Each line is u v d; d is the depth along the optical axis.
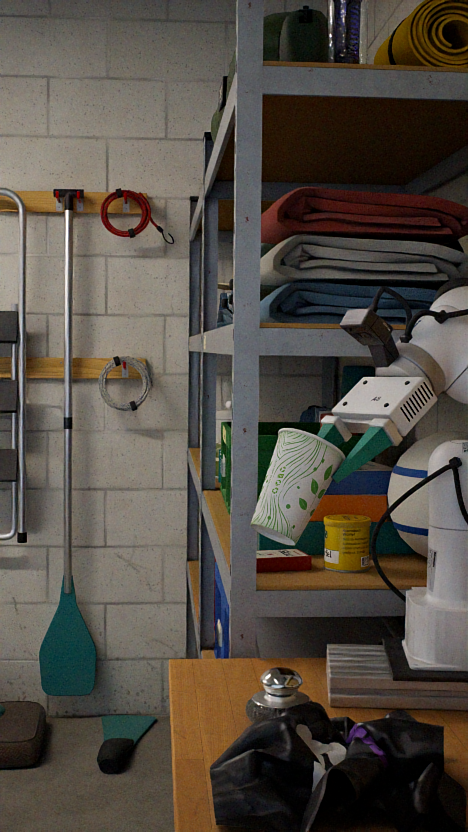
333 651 1.457
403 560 1.784
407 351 1.244
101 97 3.678
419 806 0.984
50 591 3.775
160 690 3.825
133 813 3.016
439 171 2.315
